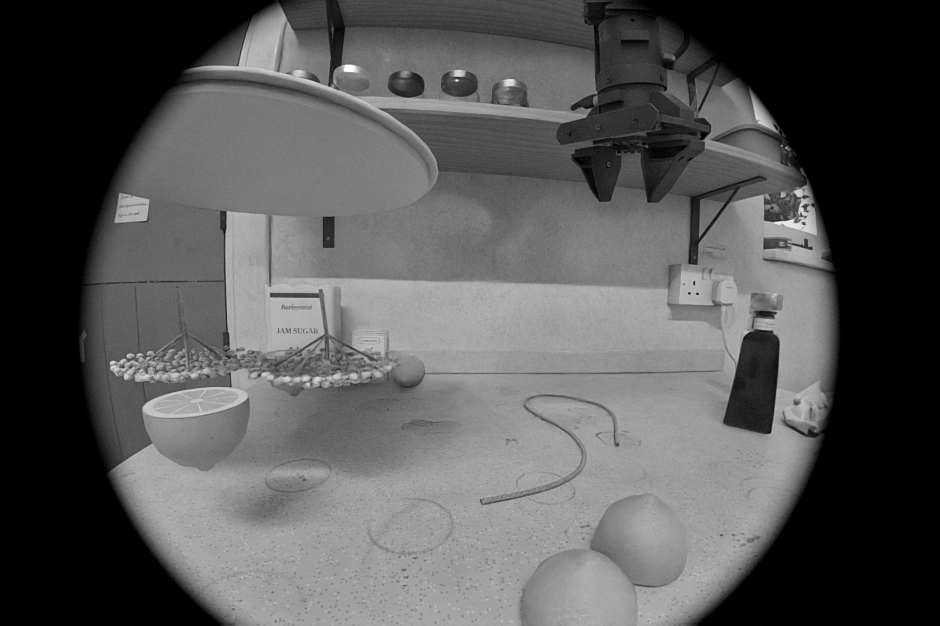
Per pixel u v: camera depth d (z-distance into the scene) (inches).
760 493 9.65
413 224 24.90
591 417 17.37
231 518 8.42
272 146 6.92
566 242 26.20
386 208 12.87
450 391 21.40
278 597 6.10
